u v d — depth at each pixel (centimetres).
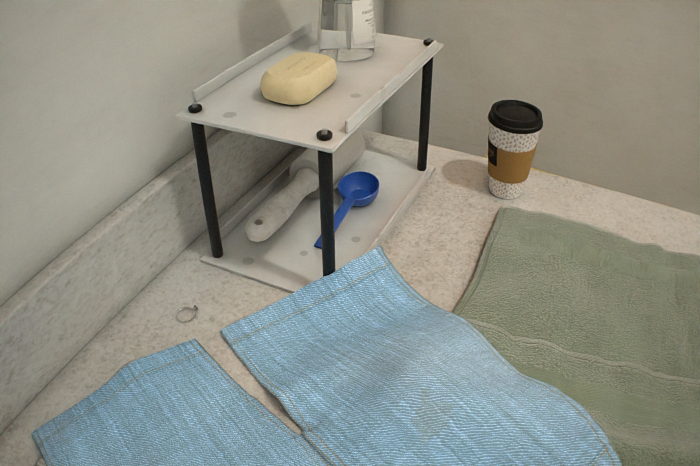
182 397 47.1
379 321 55.4
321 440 44.4
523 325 54.2
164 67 56.0
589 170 100.3
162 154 59.5
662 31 81.1
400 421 42.9
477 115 104.5
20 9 38.1
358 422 44.1
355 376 48.0
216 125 51.2
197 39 59.3
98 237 51.5
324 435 44.6
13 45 38.7
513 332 53.6
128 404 45.9
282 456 42.7
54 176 46.8
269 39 71.6
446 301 58.0
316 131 49.7
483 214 69.5
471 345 49.3
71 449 42.2
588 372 48.5
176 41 56.4
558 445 40.0
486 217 69.1
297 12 75.7
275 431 45.1
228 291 59.2
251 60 61.1
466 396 43.0
